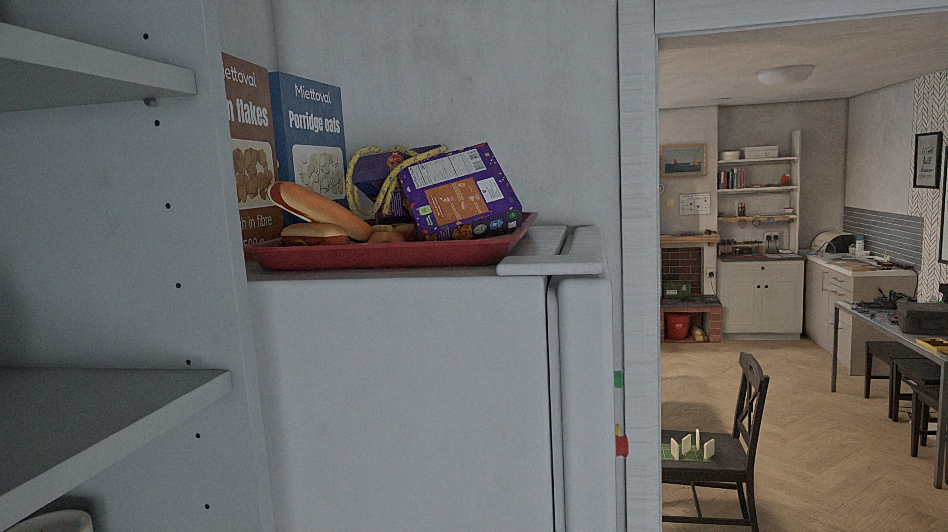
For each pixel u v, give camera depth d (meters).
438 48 1.114
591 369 0.563
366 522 0.636
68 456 0.333
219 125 0.452
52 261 0.495
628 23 1.032
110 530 0.528
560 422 0.589
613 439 0.575
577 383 0.568
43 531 0.484
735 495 3.318
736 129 6.287
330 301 0.604
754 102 6.038
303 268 0.673
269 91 0.871
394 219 0.901
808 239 6.320
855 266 5.005
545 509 0.594
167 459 0.504
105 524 0.528
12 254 0.502
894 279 4.850
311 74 1.170
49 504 0.537
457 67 1.113
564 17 1.063
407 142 1.154
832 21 0.985
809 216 6.283
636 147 1.061
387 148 1.163
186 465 0.502
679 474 2.790
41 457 0.334
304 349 0.618
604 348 0.558
